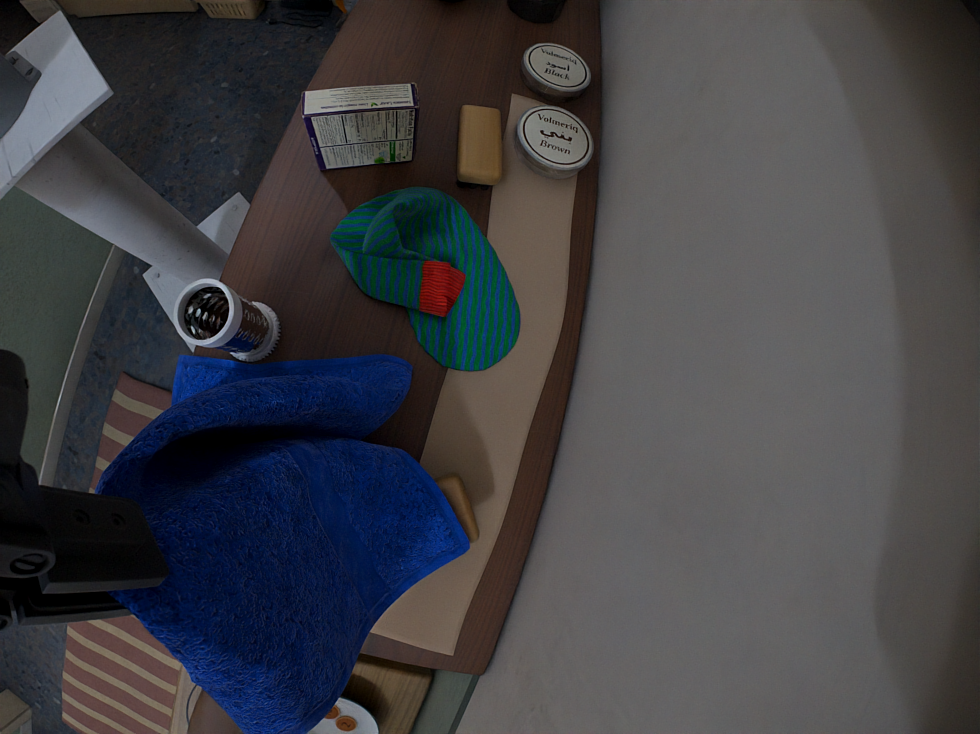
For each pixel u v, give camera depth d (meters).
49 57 0.398
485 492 0.257
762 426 0.103
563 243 0.305
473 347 0.279
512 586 0.239
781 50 0.113
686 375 0.156
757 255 0.126
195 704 0.271
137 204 0.668
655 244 0.213
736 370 0.125
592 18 0.384
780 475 0.089
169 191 1.343
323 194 0.316
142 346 1.193
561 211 0.312
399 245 0.263
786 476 0.086
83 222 0.596
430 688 0.313
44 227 0.897
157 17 1.634
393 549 0.204
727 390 0.127
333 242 0.291
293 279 0.298
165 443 0.130
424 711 0.296
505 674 0.200
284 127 1.410
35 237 0.873
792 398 0.094
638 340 0.208
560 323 0.288
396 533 0.209
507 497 0.256
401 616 0.233
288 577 0.135
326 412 0.215
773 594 0.071
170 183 1.352
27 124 0.365
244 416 0.168
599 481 0.201
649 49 0.255
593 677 0.127
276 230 0.308
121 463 0.109
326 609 0.143
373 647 0.227
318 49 1.523
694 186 0.180
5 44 1.691
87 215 0.579
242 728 0.090
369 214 0.309
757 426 0.106
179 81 1.492
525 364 0.280
